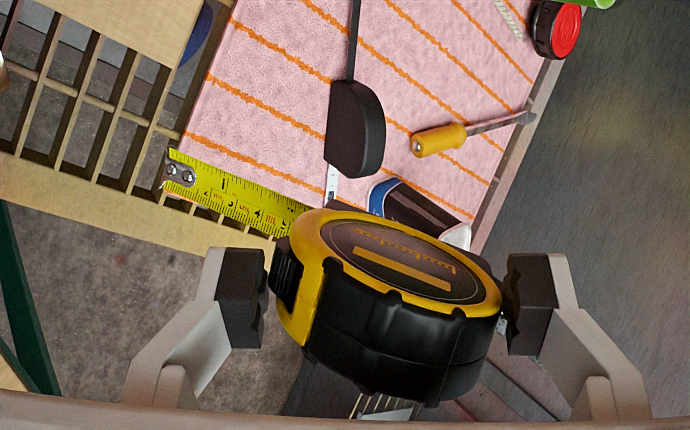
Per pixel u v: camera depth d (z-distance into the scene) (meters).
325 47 0.497
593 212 1.389
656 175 1.296
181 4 0.405
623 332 1.278
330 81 0.514
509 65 0.669
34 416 0.108
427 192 0.655
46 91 1.144
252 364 1.810
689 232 1.218
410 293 0.136
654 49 1.354
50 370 0.719
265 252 0.546
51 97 1.155
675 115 1.289
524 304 0.133
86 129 1.228
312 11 0.476
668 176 1.276
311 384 1.930
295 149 0.517
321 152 0.537
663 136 1.301
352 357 0.133
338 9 0.491
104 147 0.410
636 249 1.297
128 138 1.299
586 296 1.359
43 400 0.111
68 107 0.395
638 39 1.388
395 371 0.132
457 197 0.695
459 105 0.637
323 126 0.527
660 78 1.331
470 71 0.628
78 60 0.954
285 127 0.501
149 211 0.454
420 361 0.132
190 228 0.484
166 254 1.473
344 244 0.152
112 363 1.480
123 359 1.498
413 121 0.599
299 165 0.526
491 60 0.645
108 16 0.375
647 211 1.295
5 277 0.857
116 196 0.432
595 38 1.474
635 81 1.375
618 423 0.104
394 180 0.600
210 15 0.974
